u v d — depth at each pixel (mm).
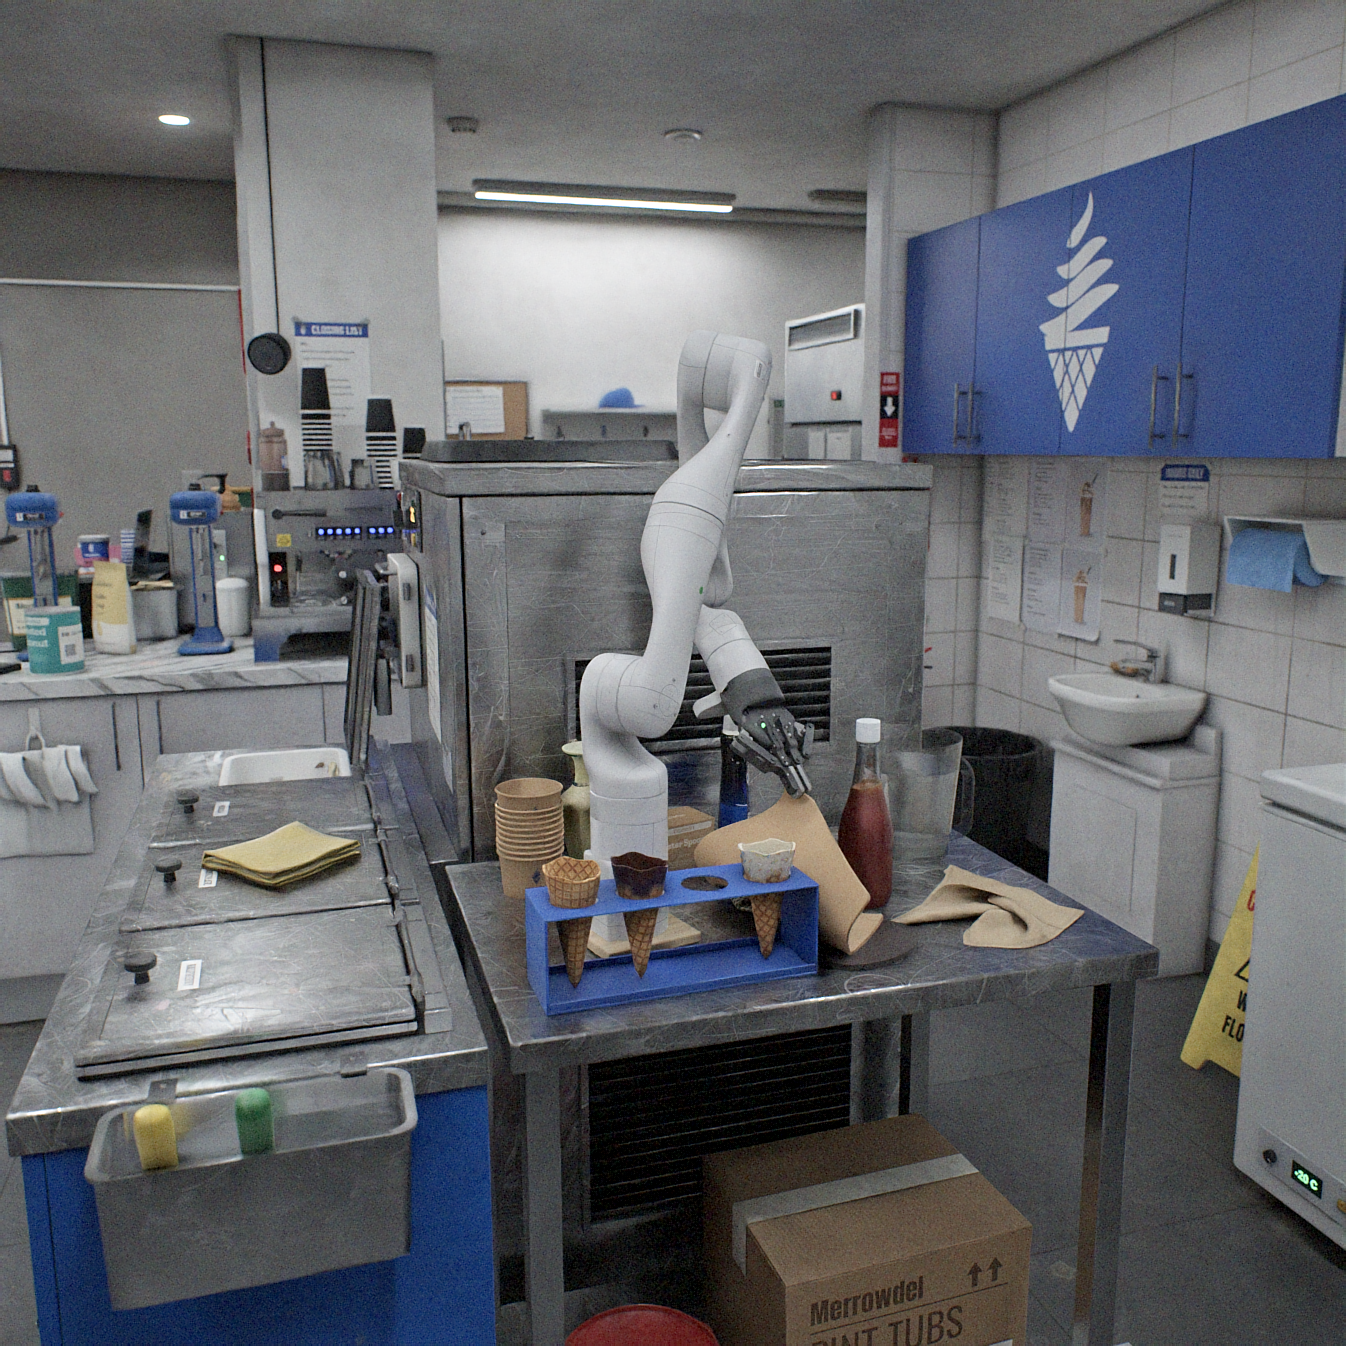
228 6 3208
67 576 3450
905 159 4182
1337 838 2170
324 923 1452
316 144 3542
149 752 3133
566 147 4743
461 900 1607
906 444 4303
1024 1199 2440
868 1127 1868
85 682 3042
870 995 1338
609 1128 1928
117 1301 1037
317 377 3497
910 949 1426
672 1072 1929
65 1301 1142
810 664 1894
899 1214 1657
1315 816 2212
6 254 5129
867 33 3433
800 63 3702
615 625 1793
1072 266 3345
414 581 2128
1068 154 3887
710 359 1480
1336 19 2886
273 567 3295
